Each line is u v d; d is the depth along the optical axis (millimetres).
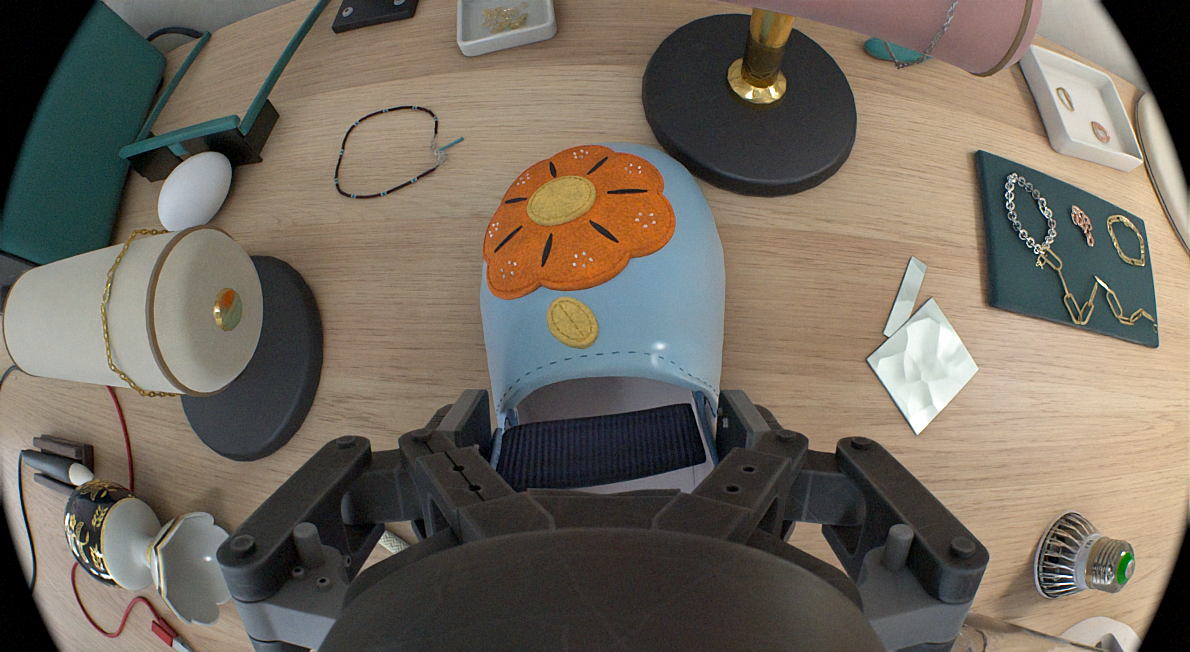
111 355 125
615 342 160
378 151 272
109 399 272
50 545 265
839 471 121
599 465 153
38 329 128
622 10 272
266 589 76
